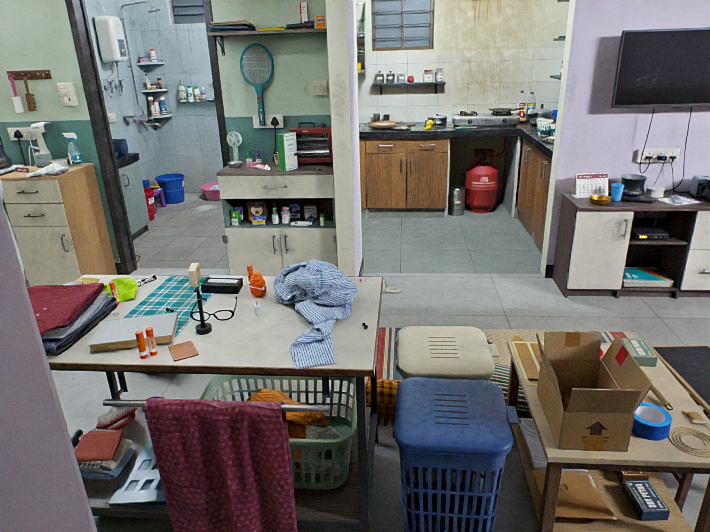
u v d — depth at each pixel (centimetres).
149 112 601.7
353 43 322.6
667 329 304.9
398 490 199.9
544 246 377.9
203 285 189.9
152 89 591.6
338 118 307.8
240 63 335.4
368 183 509.3
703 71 308.1
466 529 172.1
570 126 338.1
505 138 539.9
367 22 510.4
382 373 271.7
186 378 273.6
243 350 154.3
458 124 491.7
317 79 340.7
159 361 150.2
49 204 340.5
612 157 343.0
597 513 166.5
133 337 156.7
